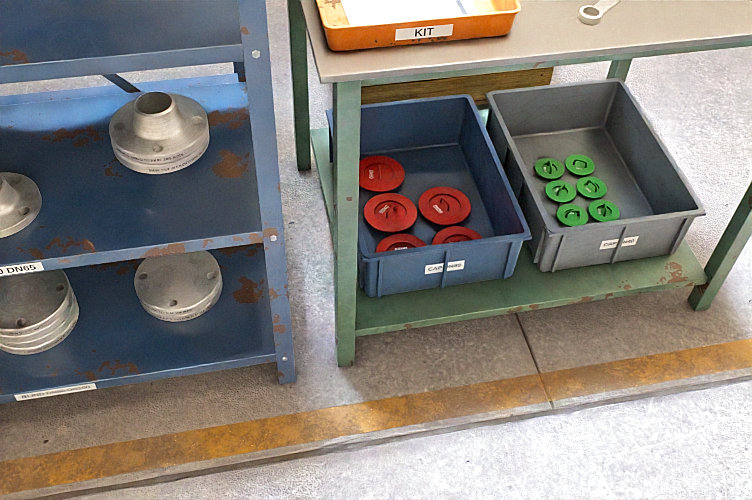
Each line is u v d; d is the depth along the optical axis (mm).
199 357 1745
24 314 1686
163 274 1827
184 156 1463
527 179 1898
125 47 1133
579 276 1920
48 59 1110
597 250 1895
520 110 2160
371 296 1855
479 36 1272
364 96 2307
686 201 1904
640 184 2105
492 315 1864
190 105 1528
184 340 1771
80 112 1643
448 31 1249
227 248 1945
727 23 1328
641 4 1356
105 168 1542
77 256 1404
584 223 2008
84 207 1475
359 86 1268
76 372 1710
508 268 1861
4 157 1552
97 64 1125
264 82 1201
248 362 1759
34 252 1403
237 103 1678
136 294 1848
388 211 1988
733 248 1837
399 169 2105
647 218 1829
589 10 1327
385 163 2118
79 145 1581
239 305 1838
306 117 2153
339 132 1332
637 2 1359
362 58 1234
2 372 1704
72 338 1765
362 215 2018
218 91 1701
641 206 2071
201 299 1786
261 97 1221
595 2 1355
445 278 1841
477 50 1257
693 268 1948
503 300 1866
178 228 1450
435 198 2048
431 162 2150
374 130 2108
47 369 1713
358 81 1260
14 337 1679
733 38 1311
